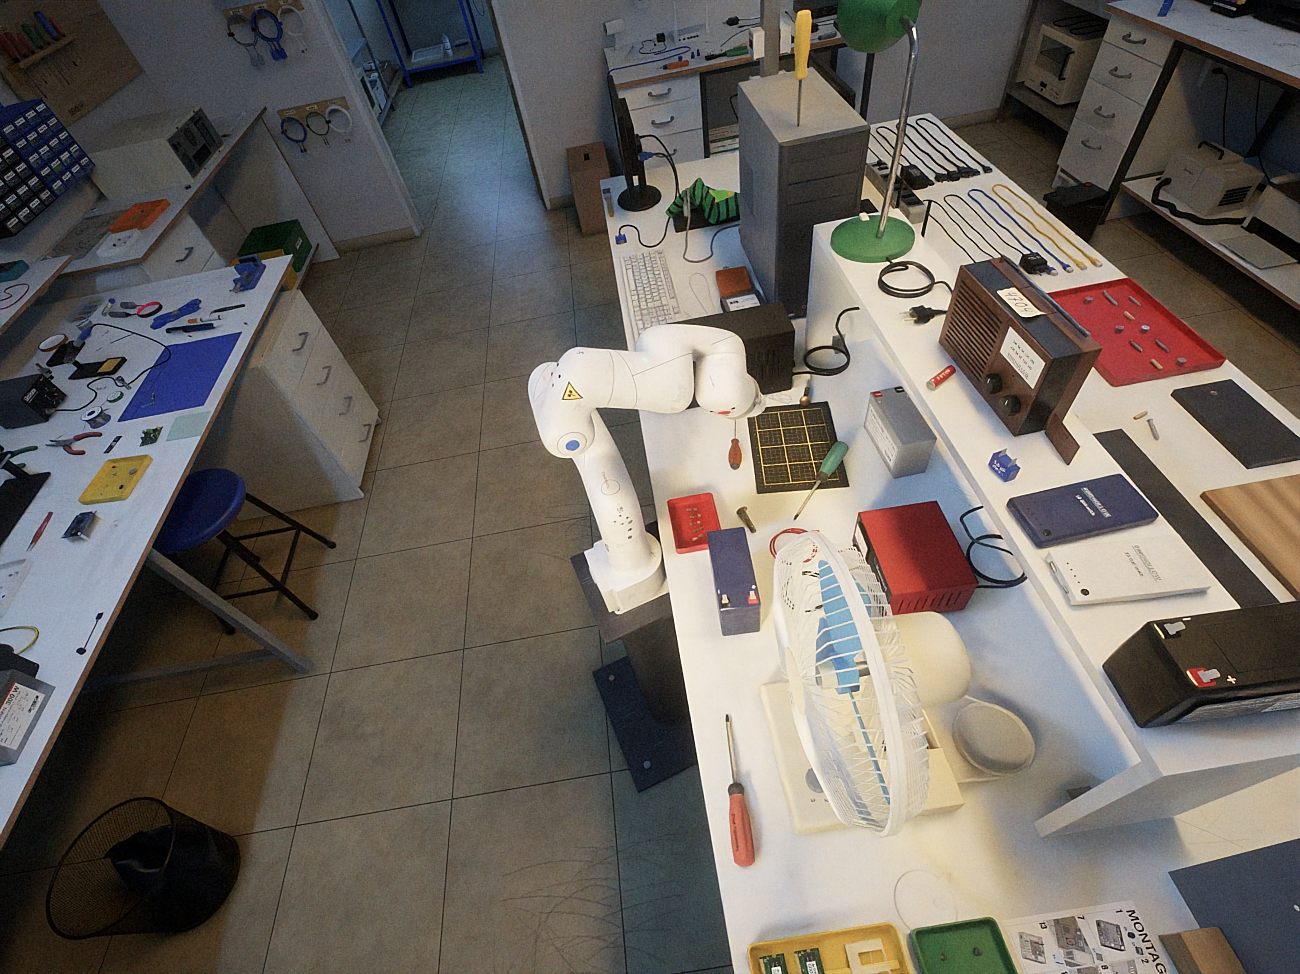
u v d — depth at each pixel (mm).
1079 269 1467
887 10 881
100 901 1630
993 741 844
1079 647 620
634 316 1584
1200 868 673
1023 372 750
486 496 2364
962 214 1693
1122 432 1126
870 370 1349
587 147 3486
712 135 3440
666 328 845
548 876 1517
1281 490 1006
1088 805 654
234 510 1820
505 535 2227
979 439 803
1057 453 771
